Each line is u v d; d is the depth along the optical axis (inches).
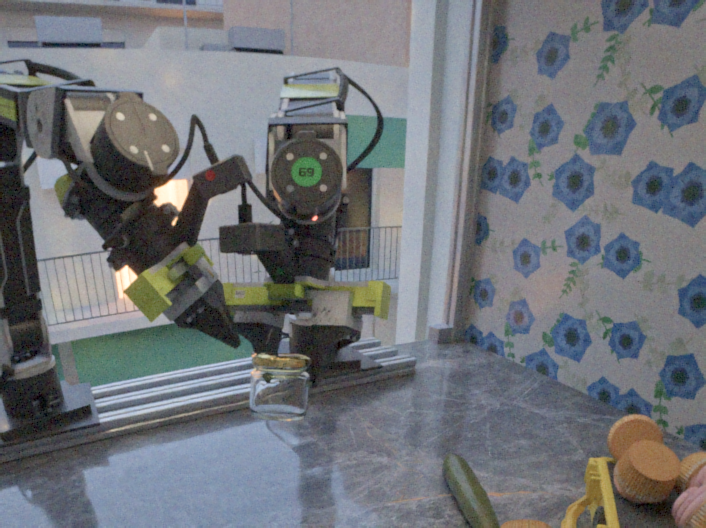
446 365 40.67
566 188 32.68
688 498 16.89
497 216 38.98
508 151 36.08
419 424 31.66
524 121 33.97
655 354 30.21
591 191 31.07
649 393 31.26
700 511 16.31
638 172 27.88
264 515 23.83
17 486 26.10
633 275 30.16
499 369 39.97
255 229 15.75
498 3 32.64
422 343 45.55
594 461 22.68
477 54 34.03
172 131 14.49
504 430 30.90
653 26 24.63
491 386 36.92
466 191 39.27
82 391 33.49
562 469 26.93
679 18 23.48
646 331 30.38
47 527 23.05
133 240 16.25
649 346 30.46
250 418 32.65
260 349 20.58
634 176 28.18
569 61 29.49
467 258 42.57
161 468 27.53
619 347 32.47
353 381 36.84
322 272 19.28
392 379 38.08
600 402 34.57
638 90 26.36
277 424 31.86
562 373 37.42
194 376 36.58
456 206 40.70
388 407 33.83
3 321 25.59
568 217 33.24
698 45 23.10
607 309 32.54
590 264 32.77
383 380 37.92
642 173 27.68
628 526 18.48
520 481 25.99
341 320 18.48
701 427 28.54
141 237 16.07
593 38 27.67
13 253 24.28
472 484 23.32
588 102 29.27
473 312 44.48
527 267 37.76
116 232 14.34
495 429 31.02
